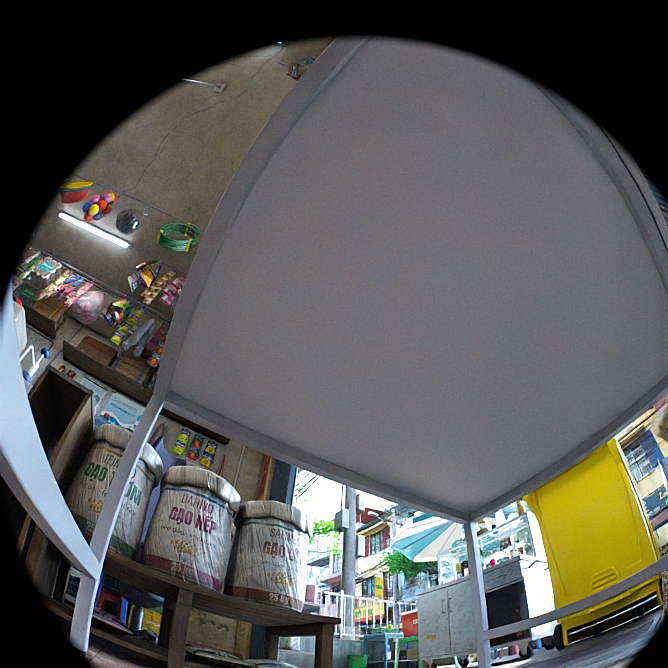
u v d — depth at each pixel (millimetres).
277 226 496
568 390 754
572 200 416
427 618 2499
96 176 1766
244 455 3325
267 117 1739
